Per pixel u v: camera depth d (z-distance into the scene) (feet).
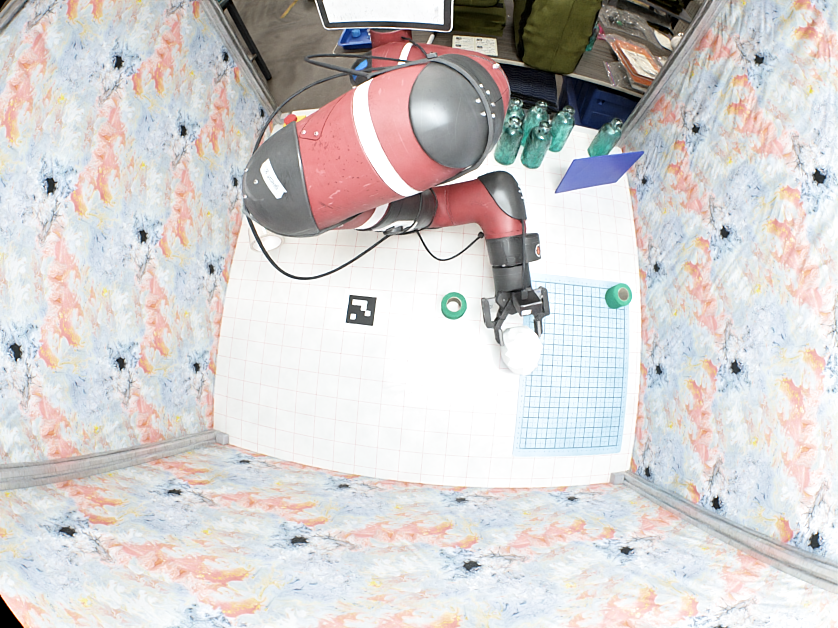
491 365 2.467
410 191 0.799
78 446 0.905
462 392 2.433
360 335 2.522
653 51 3.377
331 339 2.519
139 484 1.120
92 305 1.137
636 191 2.604
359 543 1.306
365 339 2.516
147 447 1.469
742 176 1.250
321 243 2.668
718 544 0.920
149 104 1.264
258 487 1.690
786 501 0.664
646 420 2.193
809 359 0.772
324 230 0.982
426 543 1.387
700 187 1.685
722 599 0.510
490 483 2.294
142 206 1.470
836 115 0.407
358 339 2.517
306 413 2.410
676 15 4.915
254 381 2.458
